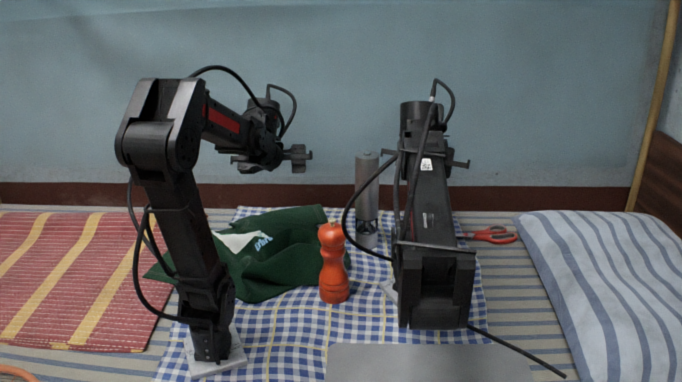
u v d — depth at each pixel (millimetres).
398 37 1067
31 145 1227
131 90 1147
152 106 569
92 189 1279
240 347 730
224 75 1123
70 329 759
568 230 885
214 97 1148
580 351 648
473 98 1121
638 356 583
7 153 1241
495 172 1204
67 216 1087
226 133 666
